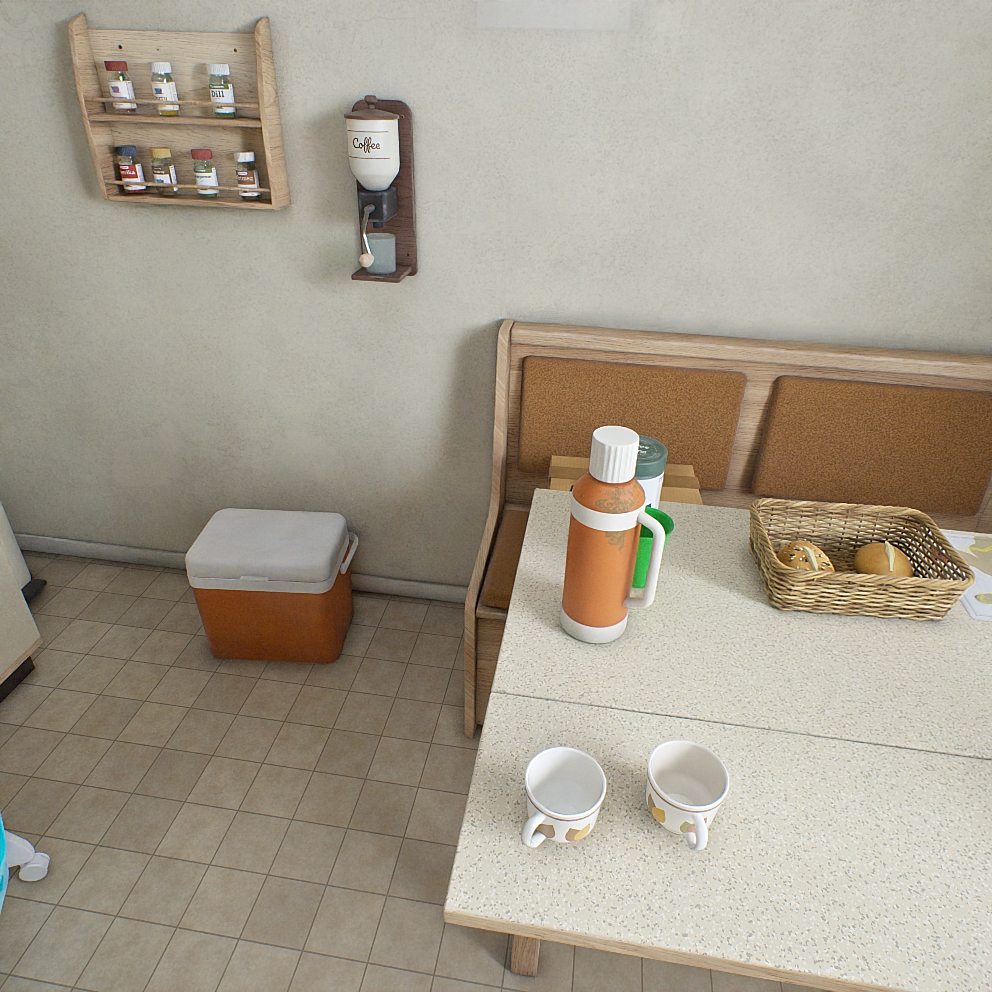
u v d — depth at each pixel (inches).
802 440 64.11
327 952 51.72
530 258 63.46
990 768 31.46
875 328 62.01
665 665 36.36
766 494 67.01
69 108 62.90
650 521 33.55
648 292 63.41
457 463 75.71
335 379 72.76
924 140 54.33
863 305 61.18
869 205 57.18
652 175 58.48
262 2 56.38
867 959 24.58
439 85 57.48
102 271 70.54
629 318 64.87
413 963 51.23
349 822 60.54
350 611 81.35
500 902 25.93
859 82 53.08
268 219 65.28
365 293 67.52
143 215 66.92
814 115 54.59
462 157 60.01
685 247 60.97
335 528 74.60
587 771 28.50
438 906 54.72
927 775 31.07
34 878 55.44
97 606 83.18
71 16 59.04
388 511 80.40
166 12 57.79
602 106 56.47
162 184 62.29
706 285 62.33
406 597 85.97
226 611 72.58
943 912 26.02
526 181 60.21
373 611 83.65
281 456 78.76
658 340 62.14
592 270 63.17
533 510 48.60
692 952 24.71
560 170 59.36
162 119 59.44
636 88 55.48
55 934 52.30
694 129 56.31
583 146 58.16
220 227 66.37
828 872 27.21
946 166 54.99
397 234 63.54
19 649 69.17
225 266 68.28
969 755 32.09
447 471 76.42
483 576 62.94
